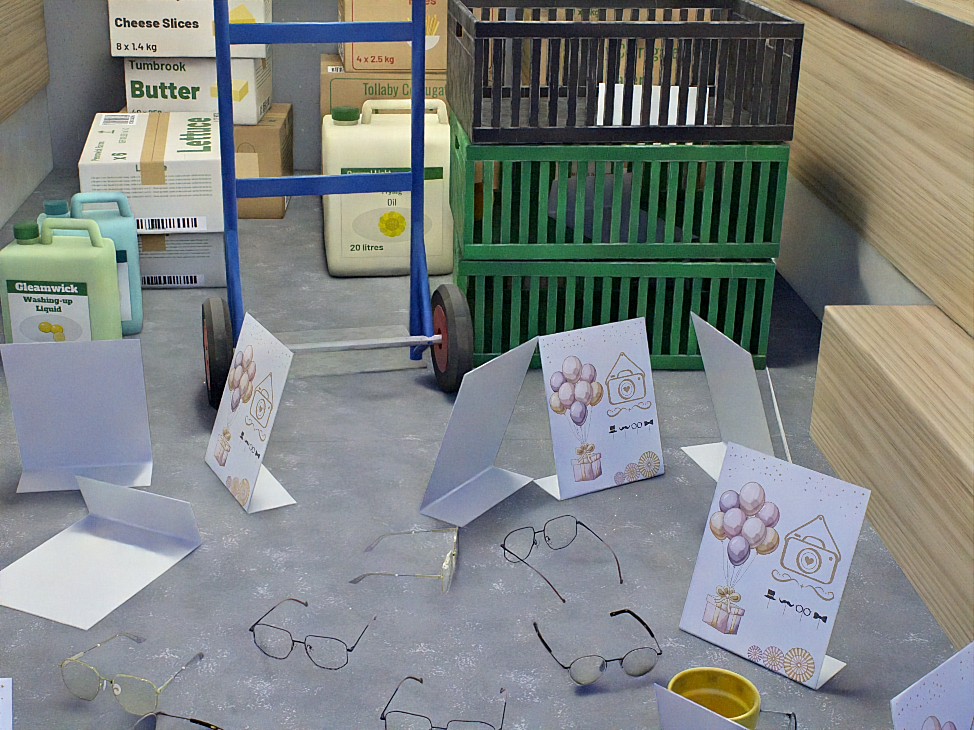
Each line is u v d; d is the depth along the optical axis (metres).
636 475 2.278
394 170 3.131
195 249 3.090
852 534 1.726
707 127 2.581
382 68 3.524
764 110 2.727
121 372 2.169
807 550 1.761
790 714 1.651
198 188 2.996
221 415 2.277
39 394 2.172
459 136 2.676
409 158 3.128
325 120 3.250
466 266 2.634
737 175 2.913
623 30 2.493
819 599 1.749
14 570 1.972
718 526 1.840
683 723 1.330
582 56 2.893
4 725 1.312
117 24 3.455
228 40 2.397
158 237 3.070
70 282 2.575
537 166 2.966
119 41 3.471
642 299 2.674
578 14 3.514
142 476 2.254
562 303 3.052
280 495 2.203
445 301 2.521
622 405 2.262
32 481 2.228
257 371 2.187
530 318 2.679
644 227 2.815
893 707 1.311
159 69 3.530
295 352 2.515
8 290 2.587
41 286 2.581
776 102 2.584
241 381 2.231
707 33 2.516
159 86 3.546
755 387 2.169
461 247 2.661
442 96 3.553
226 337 2.399
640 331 2.276
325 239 3.284
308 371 2.671
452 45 2.761
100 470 2.270
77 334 2.613
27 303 2.595
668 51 2.520
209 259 3.103
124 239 2.759
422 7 2.453
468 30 2.528
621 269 2.648
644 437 2.284
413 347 2.693
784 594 1.778
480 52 2.473
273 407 2.120
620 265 2.645
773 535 1.791
